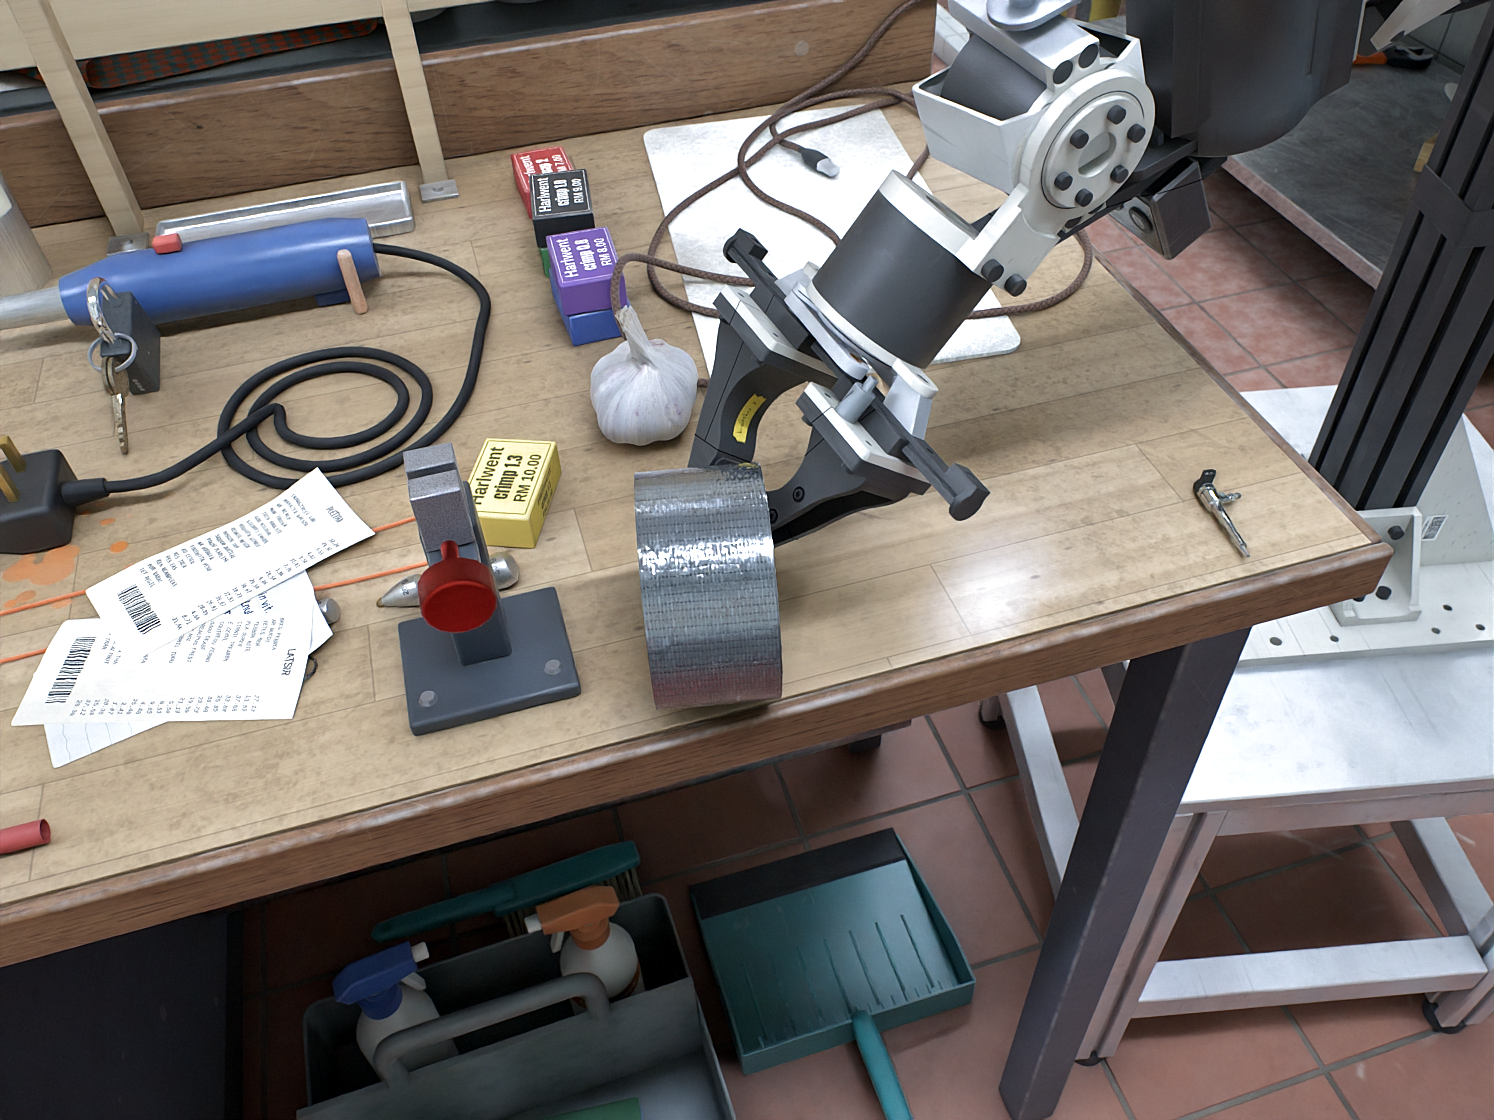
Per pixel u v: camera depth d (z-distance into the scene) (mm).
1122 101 387
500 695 482
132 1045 915
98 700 495
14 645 521
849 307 429
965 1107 1133
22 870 441
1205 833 852
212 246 668
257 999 1232
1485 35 700
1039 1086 1050
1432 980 1074
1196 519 552
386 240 756
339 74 772
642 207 775
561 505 573
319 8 795
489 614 407
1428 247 770
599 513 568
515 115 823
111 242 760
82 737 483
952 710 1466
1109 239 2230
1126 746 708
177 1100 976
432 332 681
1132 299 681
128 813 457
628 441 589
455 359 662
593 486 582
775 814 1369
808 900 1286
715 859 1331
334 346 674
